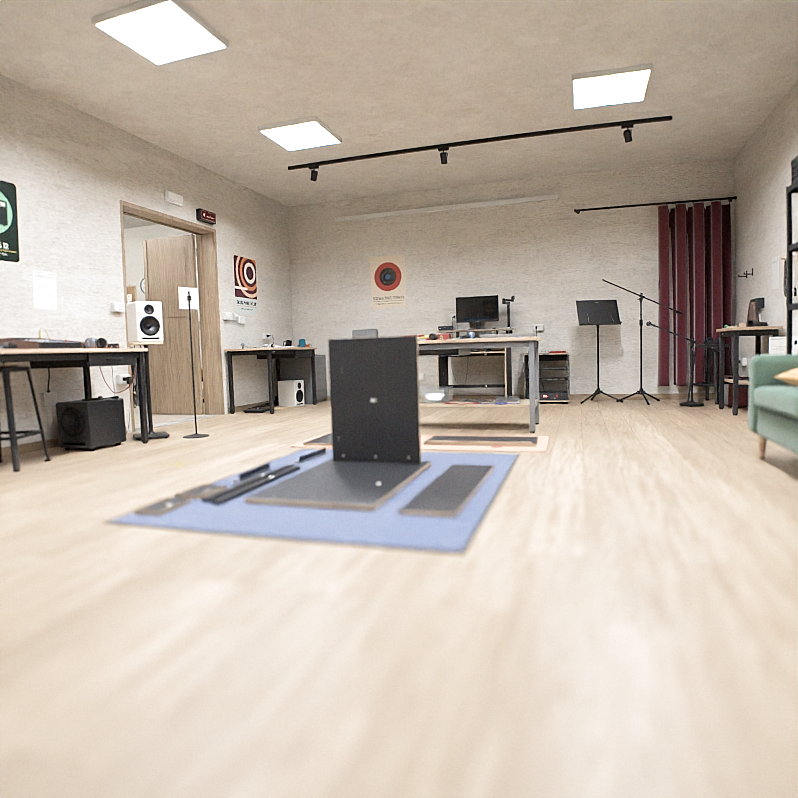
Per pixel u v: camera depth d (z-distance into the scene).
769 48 3.904
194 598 1.548
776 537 1.859
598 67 4.224
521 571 1.677
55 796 0.819
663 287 6.540
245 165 6.256
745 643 1.204
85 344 4.005
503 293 7.283
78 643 1.298
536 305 7.170
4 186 3.991
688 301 6.632
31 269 4.220
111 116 4.789
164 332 6.690
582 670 1.140
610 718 0.981
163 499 2.573
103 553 1.925
